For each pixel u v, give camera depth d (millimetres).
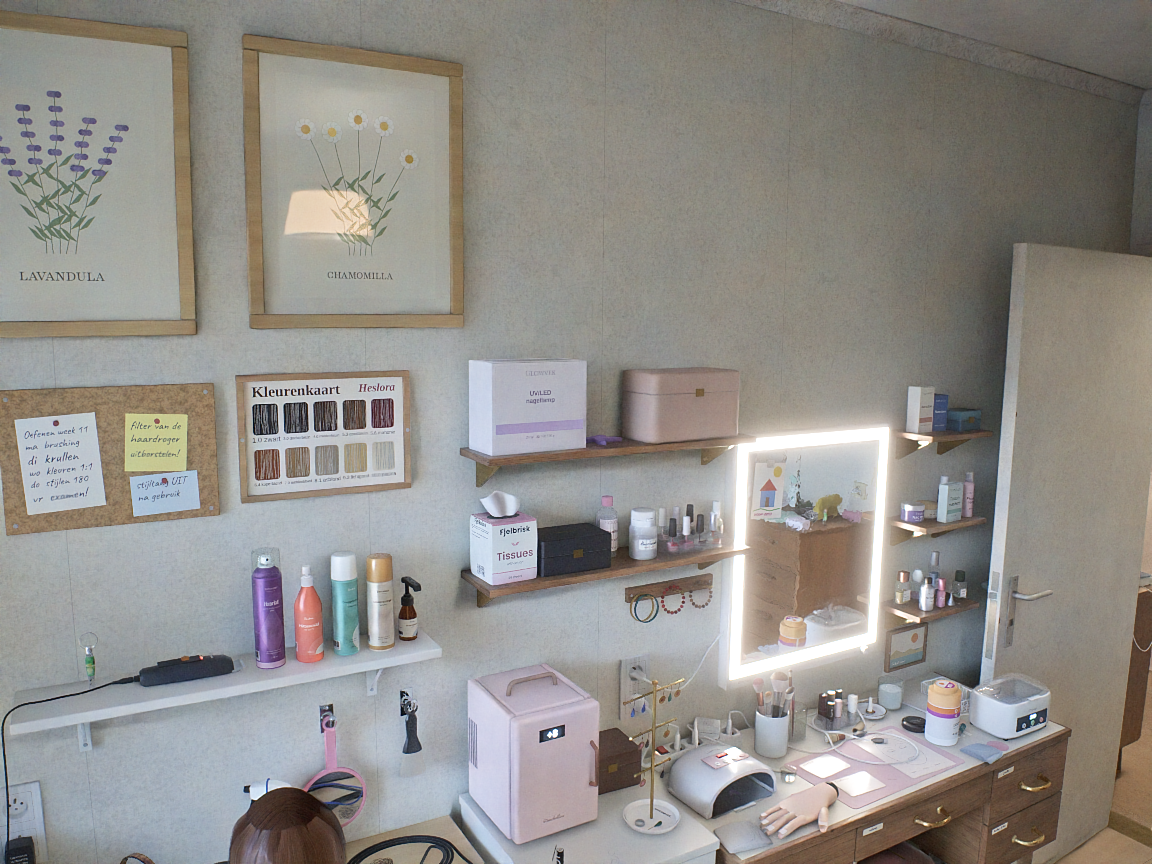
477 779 1825
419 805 1856
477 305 1783
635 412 1909
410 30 1645
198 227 1507
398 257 1680
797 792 1975
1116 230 2884
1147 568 4453
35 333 1385
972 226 2509
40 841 1486
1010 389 2387
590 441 1876
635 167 1926
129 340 1475
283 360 1607
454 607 1840
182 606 1570
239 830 1226
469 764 1858
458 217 1717
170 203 1471
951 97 2403
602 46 1850
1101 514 2737
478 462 1810
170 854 1609
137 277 1460
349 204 1621
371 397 1691
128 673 1526
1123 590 2897
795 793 1921
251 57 1494
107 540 1495
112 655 1520
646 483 2045
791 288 2193
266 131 1533
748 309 2132
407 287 1696
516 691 1781
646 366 2005
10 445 1394
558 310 1876
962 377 2566
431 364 1750
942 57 2367
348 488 1683
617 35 1864
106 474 1471
